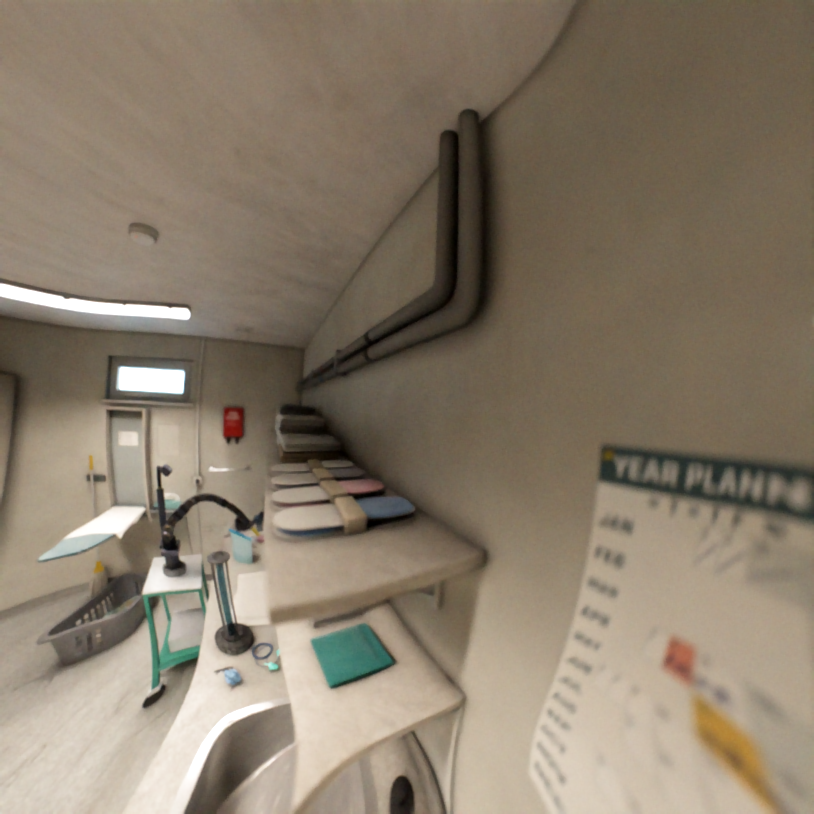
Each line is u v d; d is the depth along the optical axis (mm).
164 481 2037
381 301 828
